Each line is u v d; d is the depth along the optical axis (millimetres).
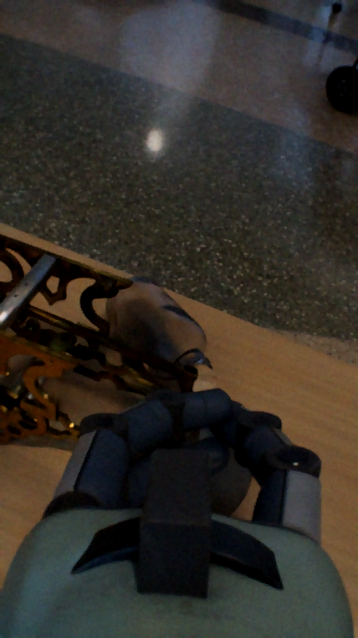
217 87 2733
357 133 2679
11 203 1877
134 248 1833
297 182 2276
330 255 1994
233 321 427
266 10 3691
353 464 361
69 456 331
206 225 1980
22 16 2940
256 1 3788
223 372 393
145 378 331
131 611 120
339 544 322
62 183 1998
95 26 2998
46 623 128
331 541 323
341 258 1994
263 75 2933
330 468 356
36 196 1924
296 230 2056
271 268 1888
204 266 1835
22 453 326
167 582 123
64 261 302
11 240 307
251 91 2772
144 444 224
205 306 432
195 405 243
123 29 3031
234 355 405
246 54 3089
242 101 2678
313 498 196
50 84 2470
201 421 244
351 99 2740
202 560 121
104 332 326
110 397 363
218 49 3065
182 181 2134
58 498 170
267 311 1749
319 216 2143
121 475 197
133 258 1801
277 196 2181
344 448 368
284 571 140
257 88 2809
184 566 121
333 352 1683
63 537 147
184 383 280
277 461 214
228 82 2795
